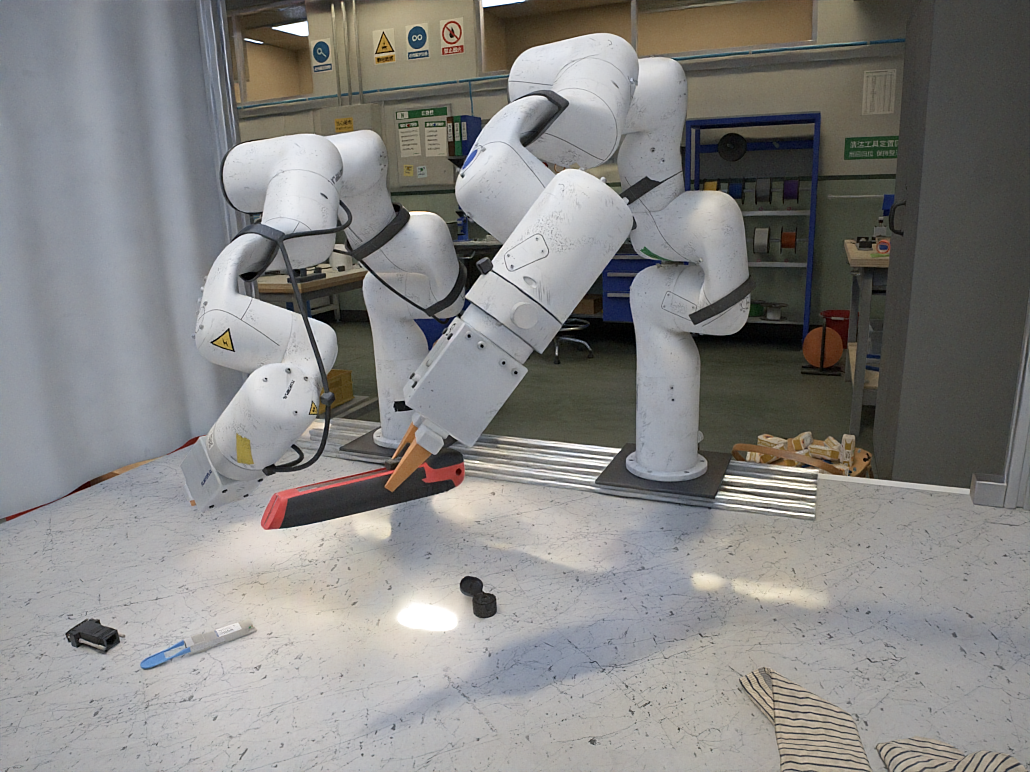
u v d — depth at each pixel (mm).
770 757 576
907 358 2283
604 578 863
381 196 1066
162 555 958
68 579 900
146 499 1146
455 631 769
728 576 855
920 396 2297
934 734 588
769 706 627
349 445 1287
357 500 545
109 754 602
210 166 1425
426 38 6128
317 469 1251
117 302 1250
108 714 652
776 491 1064
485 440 1321
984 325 2172
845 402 3944
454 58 6083
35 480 1123
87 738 621
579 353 5389
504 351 545
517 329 535
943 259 2170
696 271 998
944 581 818
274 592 858
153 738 621
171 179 1334
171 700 671
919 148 2215
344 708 655
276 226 765
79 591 870
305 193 807
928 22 2119
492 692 671
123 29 1208
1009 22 1947
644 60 852
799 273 5470
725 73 5303
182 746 611
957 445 2290
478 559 921
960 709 615
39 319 1116
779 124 5195
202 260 1410
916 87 2361
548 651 729
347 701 665
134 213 1255
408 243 1106
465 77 6090
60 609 831
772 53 5145
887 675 665
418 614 803
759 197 5154
